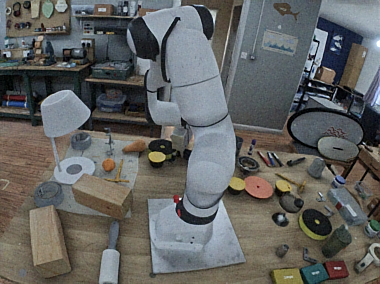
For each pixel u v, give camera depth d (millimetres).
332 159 2319
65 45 2690
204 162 428
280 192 900
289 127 2411
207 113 437
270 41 2712
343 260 598
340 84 4705
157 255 605
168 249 627
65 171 846
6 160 1990
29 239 560
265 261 629
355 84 4434
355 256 633
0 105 2737
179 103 456
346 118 2251
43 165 2054
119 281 520
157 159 966
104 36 2663
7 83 2812
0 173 1805
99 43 2711
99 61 2849
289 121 2390
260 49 2781
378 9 1713
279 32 2639
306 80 4444
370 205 1780
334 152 2321
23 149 2214
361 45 3884
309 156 1284
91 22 2543
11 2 2212
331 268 573
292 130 2429
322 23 4001
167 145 1114
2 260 465
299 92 4516
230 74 3000
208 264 598
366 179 2650
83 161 922
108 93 2710
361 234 732
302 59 2831
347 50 4289
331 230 719
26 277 452
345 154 2313
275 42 2716
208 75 409
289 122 2391
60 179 800
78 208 715
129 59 2715
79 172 856
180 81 418
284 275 559
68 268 498
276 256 647
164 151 1063
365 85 4136
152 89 704
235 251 647
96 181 731
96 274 524
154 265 574
